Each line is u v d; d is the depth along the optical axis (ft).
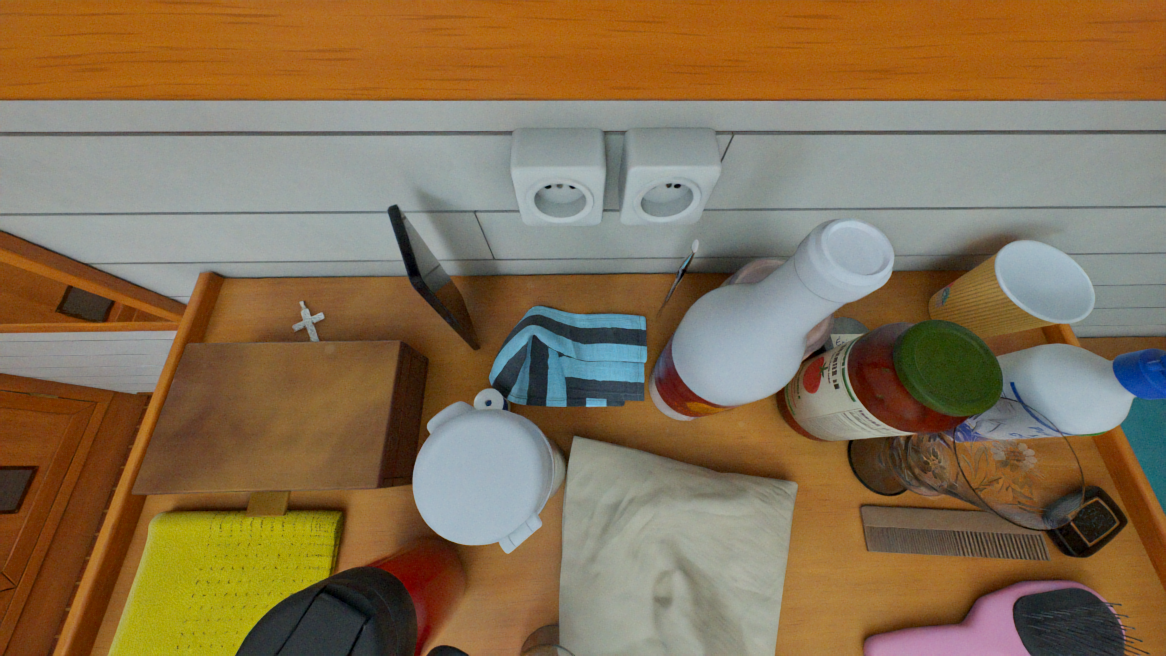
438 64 0.356
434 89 0.380
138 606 1.070
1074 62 0.368
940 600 1.145
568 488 1.164
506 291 1.482
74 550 3.184
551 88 0.382
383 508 1.205
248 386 1.106
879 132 0.906
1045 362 0.973
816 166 0.996
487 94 0.386
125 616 1.061
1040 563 1.185
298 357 1.139
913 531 1.200
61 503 3.099
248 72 0.359
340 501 1.210
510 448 0.579
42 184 0.996
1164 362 0.747
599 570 1.101
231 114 0.813
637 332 1.392
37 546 2.960
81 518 3.231
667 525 1.117
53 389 3.061
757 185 1.060
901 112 0.846
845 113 0.845
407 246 0.900
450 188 1.044
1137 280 1.708
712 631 1.030
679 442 1.293
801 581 1.156
